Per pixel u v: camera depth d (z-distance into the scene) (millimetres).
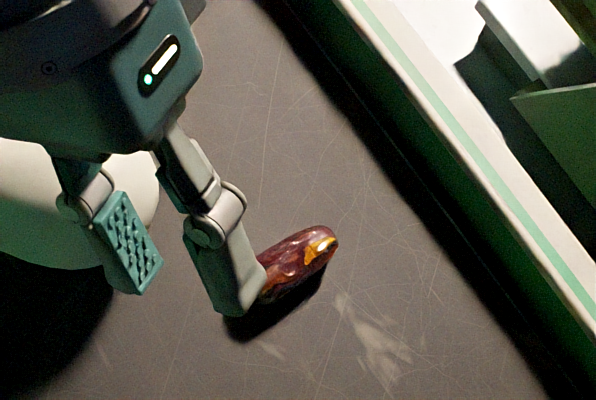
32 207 564
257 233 648
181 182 346
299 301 638
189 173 346
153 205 590
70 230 565
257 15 695
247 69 682
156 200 596
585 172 901
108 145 322
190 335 623
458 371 636
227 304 376
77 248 571
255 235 647
